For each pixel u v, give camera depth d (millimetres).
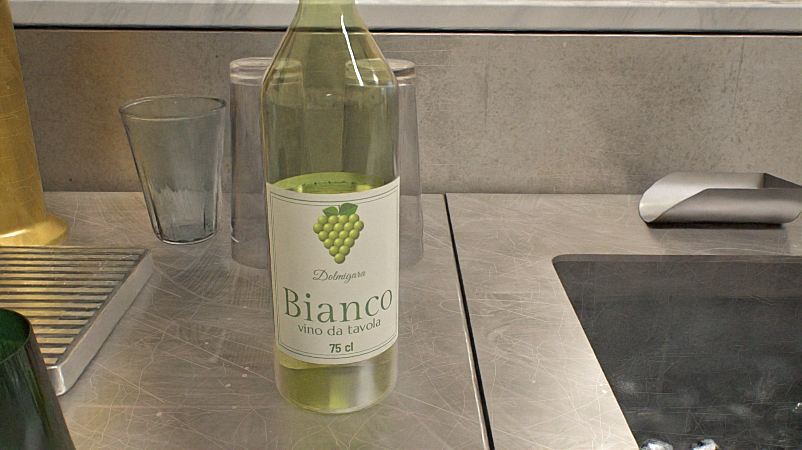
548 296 575
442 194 802
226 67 752
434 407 440
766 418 716
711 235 694
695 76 757
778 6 730
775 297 668
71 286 580
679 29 738
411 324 532
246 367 479
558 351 500
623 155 787
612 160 789
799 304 670
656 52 748
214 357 489
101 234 684
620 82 759
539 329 528
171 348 499
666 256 653
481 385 469
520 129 776
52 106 766
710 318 675
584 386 462
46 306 507
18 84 615
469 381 466
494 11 730
